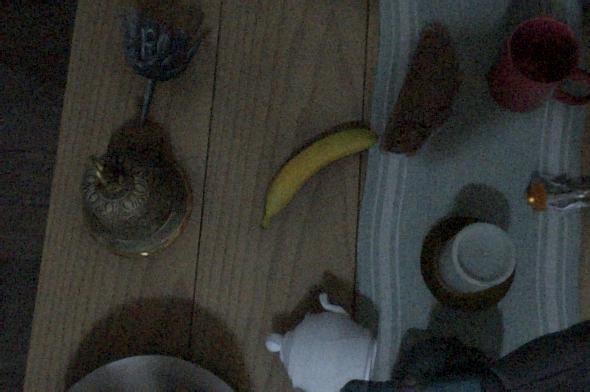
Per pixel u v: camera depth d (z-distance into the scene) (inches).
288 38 35.72
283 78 35.28
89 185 30.28
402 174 34.03
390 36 35.52
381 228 33.51
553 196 32.49
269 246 33.54
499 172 33.94
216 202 34.06
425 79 34.34
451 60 34.53
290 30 35.81
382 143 33.73
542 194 32.81
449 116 33.93
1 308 62.83
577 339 13.42
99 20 36.21
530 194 32.95
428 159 34.17
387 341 32.41
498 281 29.18
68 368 32.61
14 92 67.06
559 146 34.10
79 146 34.83
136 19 32.12
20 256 63.76
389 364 32.20
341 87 35.10
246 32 35.85
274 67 35.42
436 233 33.06
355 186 34.03
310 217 33.78
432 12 35.76
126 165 30.34
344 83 35.14
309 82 35.20
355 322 30.50
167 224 32.98
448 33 34.91
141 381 32.18
